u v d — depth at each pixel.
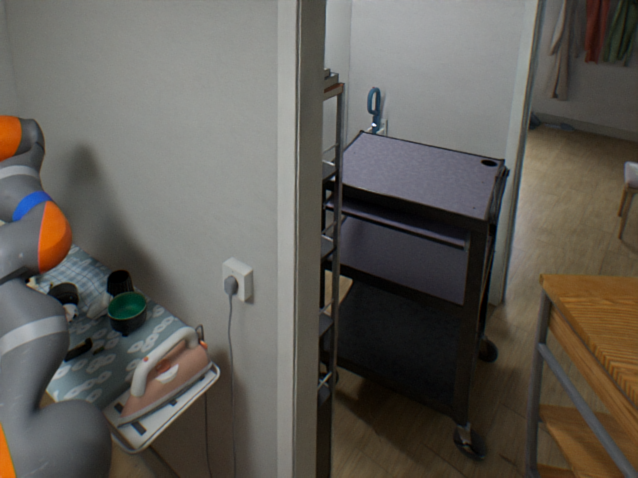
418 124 2.999
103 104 1.780
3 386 1.044
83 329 1.601
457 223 1.897
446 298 2.020
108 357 1.498
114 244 1.930
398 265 2.211
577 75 5.247
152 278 1.800
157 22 1.490
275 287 1.389
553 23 5.290
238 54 1.300
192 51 1.415
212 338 1.634
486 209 1.919
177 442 1.919
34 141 1.492
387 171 2.212
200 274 1.606
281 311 1.375
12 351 1.075
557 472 1.857
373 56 3.097
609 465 1.677
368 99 2.992
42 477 0.962
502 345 2.647
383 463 2.090
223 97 1.371
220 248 1.513
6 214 1.306
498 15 2.592
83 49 1.790
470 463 2.106
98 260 2.042
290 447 1.468
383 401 2.342
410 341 2.422
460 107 2.816
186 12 1.397
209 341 1.648
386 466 2.080
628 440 1.750
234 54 1.309
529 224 3.685
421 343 2.411
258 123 1.304
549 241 3.492
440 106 2.889
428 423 2.246
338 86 1.507
